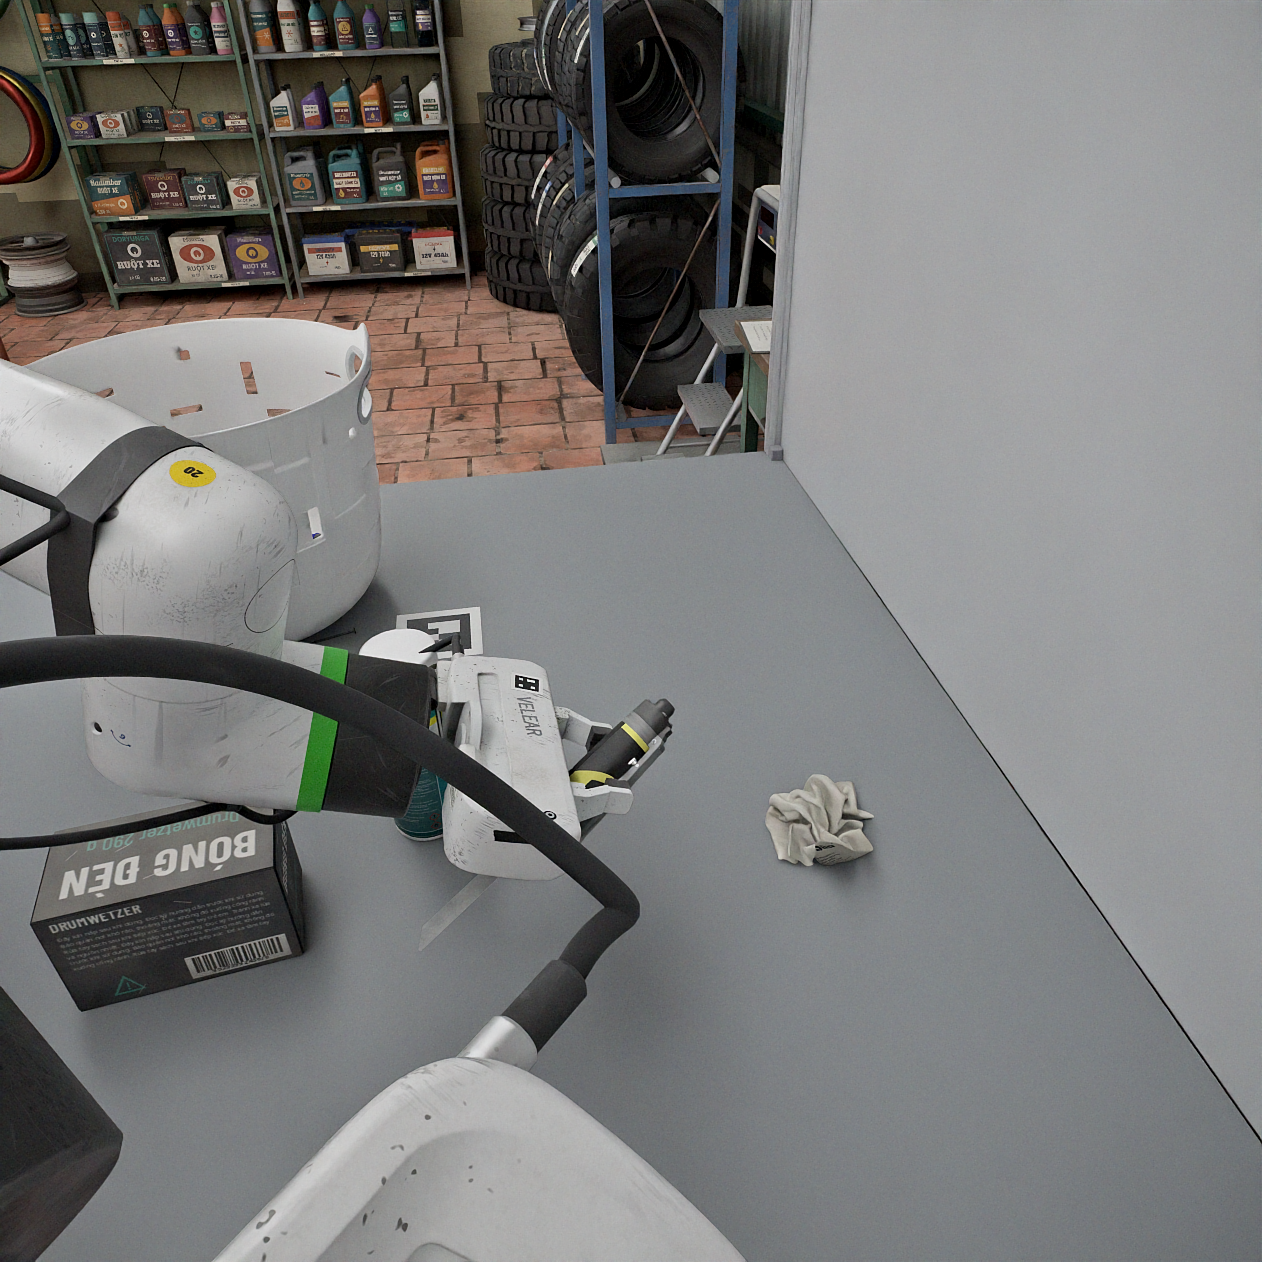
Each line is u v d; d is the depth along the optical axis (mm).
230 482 468
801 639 1078
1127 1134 615
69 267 5499
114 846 706
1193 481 607
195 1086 656
